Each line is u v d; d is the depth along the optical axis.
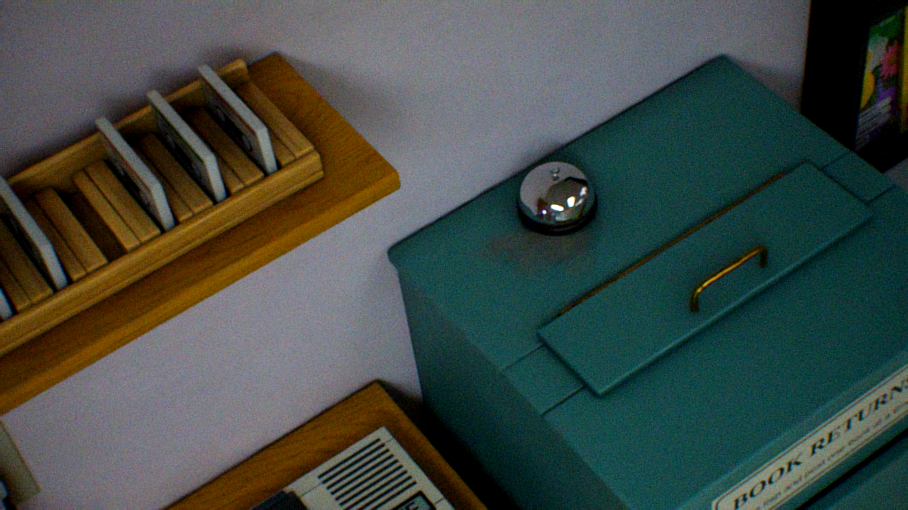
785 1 1.801
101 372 1.493
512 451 1.634
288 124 1.268
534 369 1.504
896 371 1.523
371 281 1.657
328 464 1.614
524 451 1.599
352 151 1.283
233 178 1.232
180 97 1.275
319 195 1.253
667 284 1.544
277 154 1.246
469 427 1.724
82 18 1.235
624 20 1.646
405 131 1.546
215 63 1.346
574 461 1.482
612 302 1.536
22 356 1.171
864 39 1.783
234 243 1.227
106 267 1.188
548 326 1.524
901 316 1.504
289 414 1.711
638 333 1.507
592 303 1.537
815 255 1.559
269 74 1.356
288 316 1.610
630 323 1.516
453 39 1.507
